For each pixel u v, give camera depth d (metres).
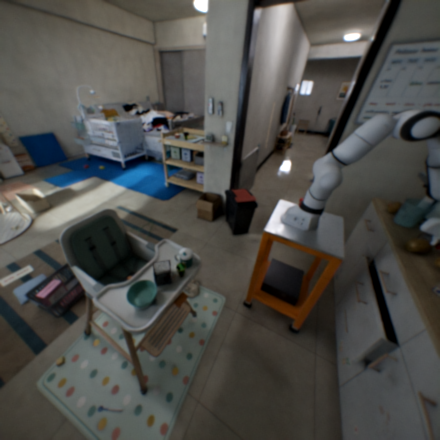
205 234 2.325
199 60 5.237
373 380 0.861
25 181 3.395
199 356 1.272
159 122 4.043
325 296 1.668
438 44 1.206
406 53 1.275
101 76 4.627
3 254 1.977
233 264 1.946
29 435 0.999
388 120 0.760
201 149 2.617
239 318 1.491
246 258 2.020
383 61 1.329
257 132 3.279
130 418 1.040
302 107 7.540
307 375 1.210
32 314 1.476
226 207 2.425
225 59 1.776
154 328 1.116
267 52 2.552
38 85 3.710
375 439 0.765
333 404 1.111
